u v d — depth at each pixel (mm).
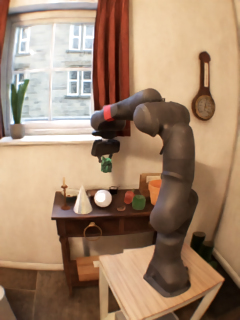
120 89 1230
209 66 1343
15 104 1206
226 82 1400
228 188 1664
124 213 1141
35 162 1338
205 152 1533
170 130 626
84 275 1312
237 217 1507
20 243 1494
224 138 1531
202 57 1284
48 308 1181
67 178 1407
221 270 1535
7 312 784
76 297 1329
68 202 1238
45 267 1579
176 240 694
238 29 1267
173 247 695
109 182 1465
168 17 1193
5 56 1224
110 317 1032
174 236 702
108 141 1216
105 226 1165
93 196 1303
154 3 1148
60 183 1408
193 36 1259
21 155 1308
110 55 1150
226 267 1523
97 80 1215
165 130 645
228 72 1379
